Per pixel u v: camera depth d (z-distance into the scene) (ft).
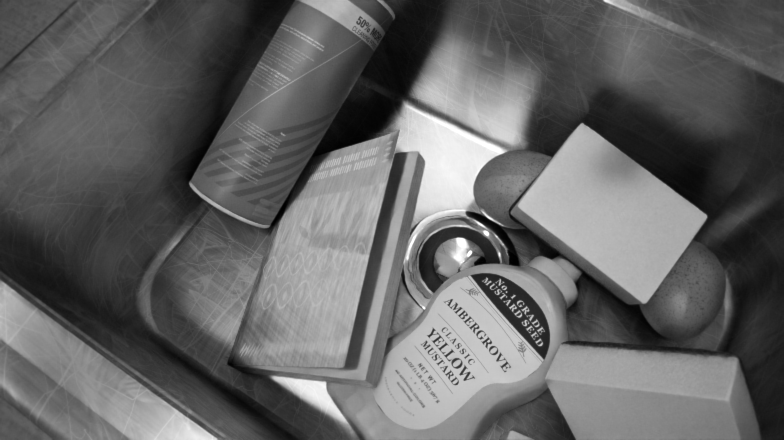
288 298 1.269
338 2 1.270
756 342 1.268
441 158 1.596
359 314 1.208
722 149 1.213
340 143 1.614
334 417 1.316
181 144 1.354
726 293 1.439
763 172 1.198
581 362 1.127
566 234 1.226
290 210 1.436
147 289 1.435
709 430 0.983
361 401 1.161
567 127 1.414
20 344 0.813
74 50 1.031
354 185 1.325
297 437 1.291
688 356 1.017
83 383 0.792
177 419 0.774
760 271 1.347
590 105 1.321
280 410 1.322
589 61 1.230
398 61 1.566
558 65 1.284
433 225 1.509
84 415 0.772
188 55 1.237
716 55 1.061
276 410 1.321
